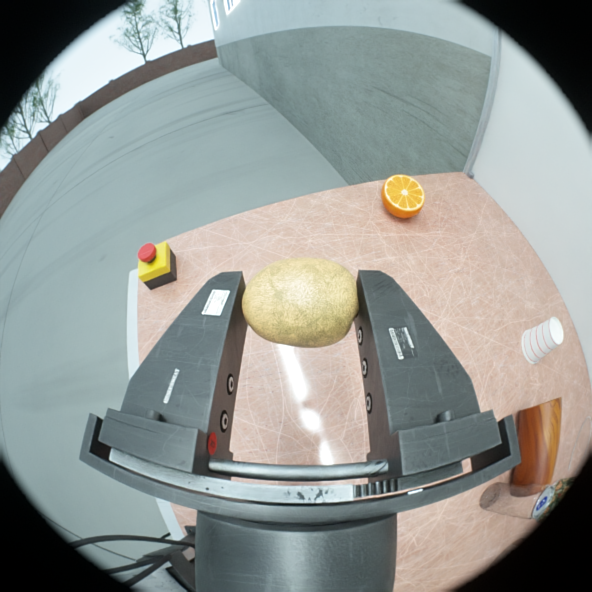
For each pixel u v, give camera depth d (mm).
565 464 155
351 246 484
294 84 1761
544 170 314
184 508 260
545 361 313
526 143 331
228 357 87
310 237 502
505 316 380
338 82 1139
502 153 439
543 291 393
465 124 548
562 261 353
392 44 575
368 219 520
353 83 1015
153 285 459
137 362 395
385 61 693
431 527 212
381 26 528
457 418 58
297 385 363
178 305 446
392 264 457
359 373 364
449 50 370
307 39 1101
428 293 421
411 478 60
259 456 311
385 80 783
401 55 586
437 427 52
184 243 525
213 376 74
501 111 350
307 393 356
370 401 82
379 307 92
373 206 540
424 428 52
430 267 449
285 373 373
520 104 266
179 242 528
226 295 99
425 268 448
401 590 129
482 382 327
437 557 165
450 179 600
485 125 437
